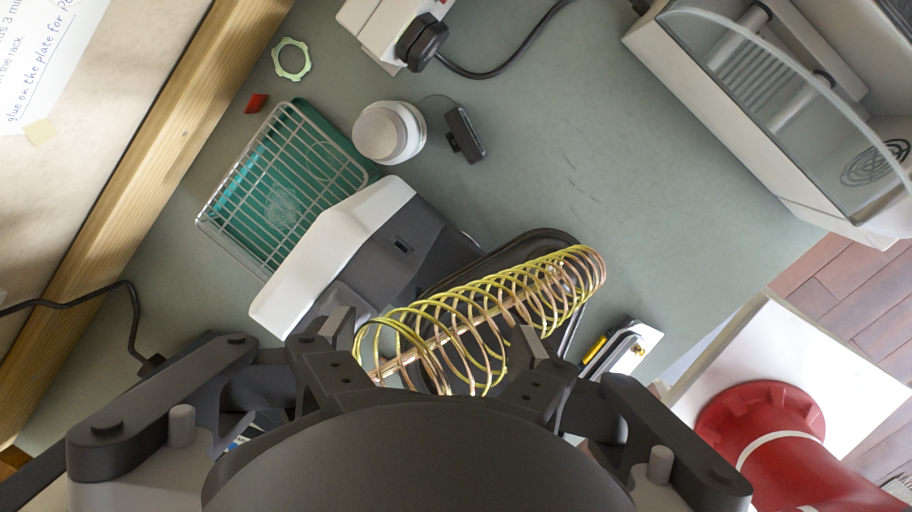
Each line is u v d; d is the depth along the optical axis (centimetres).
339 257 36.0
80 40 34.2
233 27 44.9
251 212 58.3
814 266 146.4
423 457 5.4
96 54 36.7
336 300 35.8
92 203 50.0
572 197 55.3
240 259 60.6
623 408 13.5
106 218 50.4
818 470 63.6
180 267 61.5
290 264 36.5
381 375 20.7
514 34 50.5
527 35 50.4
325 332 15.7
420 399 12.2
